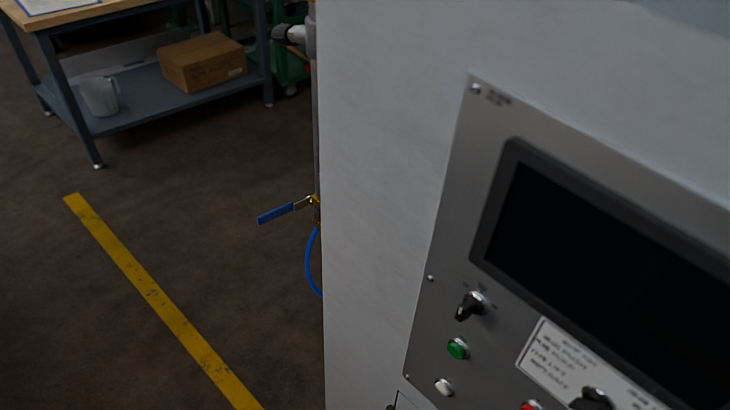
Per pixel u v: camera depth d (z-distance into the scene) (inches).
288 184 98.57
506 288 20.18
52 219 90.62
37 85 103.67
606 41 13.10
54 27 79.66
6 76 118.56
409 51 18.21
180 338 76.27
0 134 105.10
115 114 98.42
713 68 11.69
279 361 74.45
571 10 13.35
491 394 25.72
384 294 29.05
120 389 70.86
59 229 89.18
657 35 12.18
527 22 14.40
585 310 17.87
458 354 25.28
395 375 33.76
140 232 89.40
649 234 14.44
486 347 23.89
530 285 19.27
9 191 94.69
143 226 90.32
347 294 32.74
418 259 24.65
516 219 18.06
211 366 73.54
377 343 33.24
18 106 111.38
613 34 12.89
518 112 15.92
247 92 117.87
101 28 134.25
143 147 104.07
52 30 79.76
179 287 82.21
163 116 100.25
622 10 12.46
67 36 131.03
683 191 13.43
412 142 20.60
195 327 77.59
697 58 11.82
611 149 14.30
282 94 115.21
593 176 15.15
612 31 12.87
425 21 17.01
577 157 15.22
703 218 13.41
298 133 108.80
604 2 12.66
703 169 12.97
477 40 15.91
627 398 18.83
